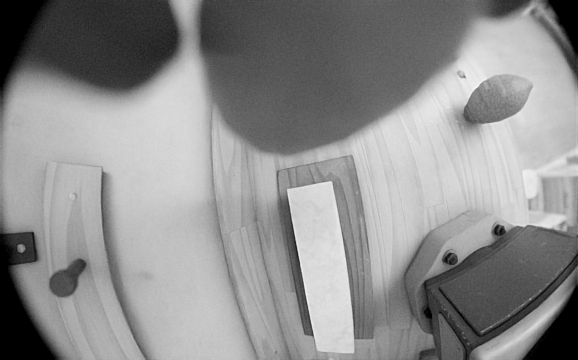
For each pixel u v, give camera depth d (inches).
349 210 8.26
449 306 2.96
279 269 10.02
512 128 20.52
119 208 3.63
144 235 4.32
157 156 5.74
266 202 10.98
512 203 4.40
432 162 7.22
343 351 5.21
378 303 7.24
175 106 7.09
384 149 8.41
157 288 3.94
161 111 6.17
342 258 6.19
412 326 5.94
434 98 7.33
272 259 10.31
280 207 10.52
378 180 8.38
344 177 8.57
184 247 5.95
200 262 6.49
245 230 9.53
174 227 5.79
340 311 5.79
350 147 9.20
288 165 10.64
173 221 5.84
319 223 6.76
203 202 7.95
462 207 6.15
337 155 9.46
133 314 2.56
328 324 5.84
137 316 2.64
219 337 5.27
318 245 6.67
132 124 4.60
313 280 6.51
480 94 4.50
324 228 6.68
